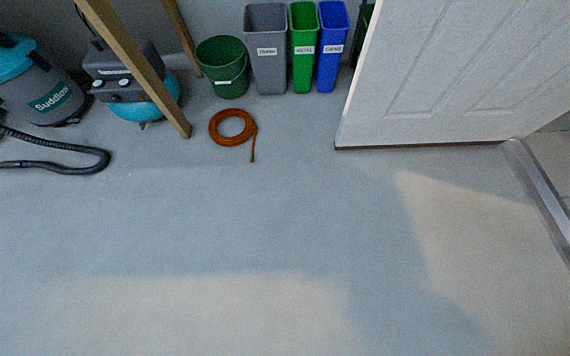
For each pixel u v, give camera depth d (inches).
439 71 28.56
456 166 43.97
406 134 41.22
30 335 32.73
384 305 33.50
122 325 33.05
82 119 51.67
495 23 23.23
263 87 51.51
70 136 49.47
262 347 31.49
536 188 41.33
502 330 31.79
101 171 45.19
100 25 26.55
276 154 46.15
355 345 31.37
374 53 25.90
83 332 32.76
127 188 43.32
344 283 34.96
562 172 42.89
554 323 32.03
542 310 32.78
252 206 41.09
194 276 35.89
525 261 35.85
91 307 34.20
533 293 33.79
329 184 42.79
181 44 52.62
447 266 35.76
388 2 21.08
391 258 36.49
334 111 51.14
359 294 34.23
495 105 34.79
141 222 40.16
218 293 34.70
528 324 32.05
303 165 44.82
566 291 33.82
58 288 35.51
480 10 22.02
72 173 43.84
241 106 52.46
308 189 42.41
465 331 31.83
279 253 37.22
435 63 27.44
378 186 42.38
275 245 37.82
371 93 31.61
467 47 25.62
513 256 36.23
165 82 46.53
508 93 32.51
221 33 50.57
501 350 30.77
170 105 40.83
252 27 47.50
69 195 42.91
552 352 30.55
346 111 35.29
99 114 52.27
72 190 43.38
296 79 49.79
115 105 44.49
